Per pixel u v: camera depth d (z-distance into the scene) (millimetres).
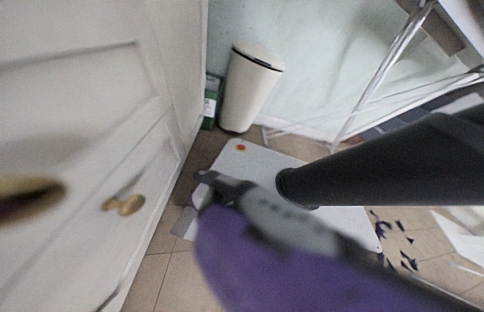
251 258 59
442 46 464
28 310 79
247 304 59
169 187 329
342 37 529
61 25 63
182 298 326
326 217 350
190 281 350
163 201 306
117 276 190
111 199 124
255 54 418
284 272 51
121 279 201
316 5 446
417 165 136
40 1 55
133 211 124
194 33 260
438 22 405
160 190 286
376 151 172
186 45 235
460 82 693
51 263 86
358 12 461
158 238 386
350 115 693
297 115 980
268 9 457
